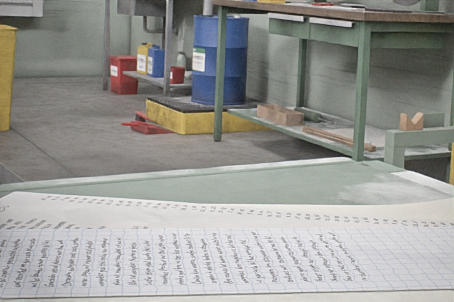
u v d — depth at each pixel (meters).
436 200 0.375
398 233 0.327
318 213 0.352
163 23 7.576
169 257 0.287
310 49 5.556
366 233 0.325
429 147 4.369
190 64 7.204
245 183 0.404
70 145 4.955
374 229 0.330
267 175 0.423
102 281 0.262
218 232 0.317
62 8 8.066
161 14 7.160
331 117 5.202
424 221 0.347
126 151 4.863
